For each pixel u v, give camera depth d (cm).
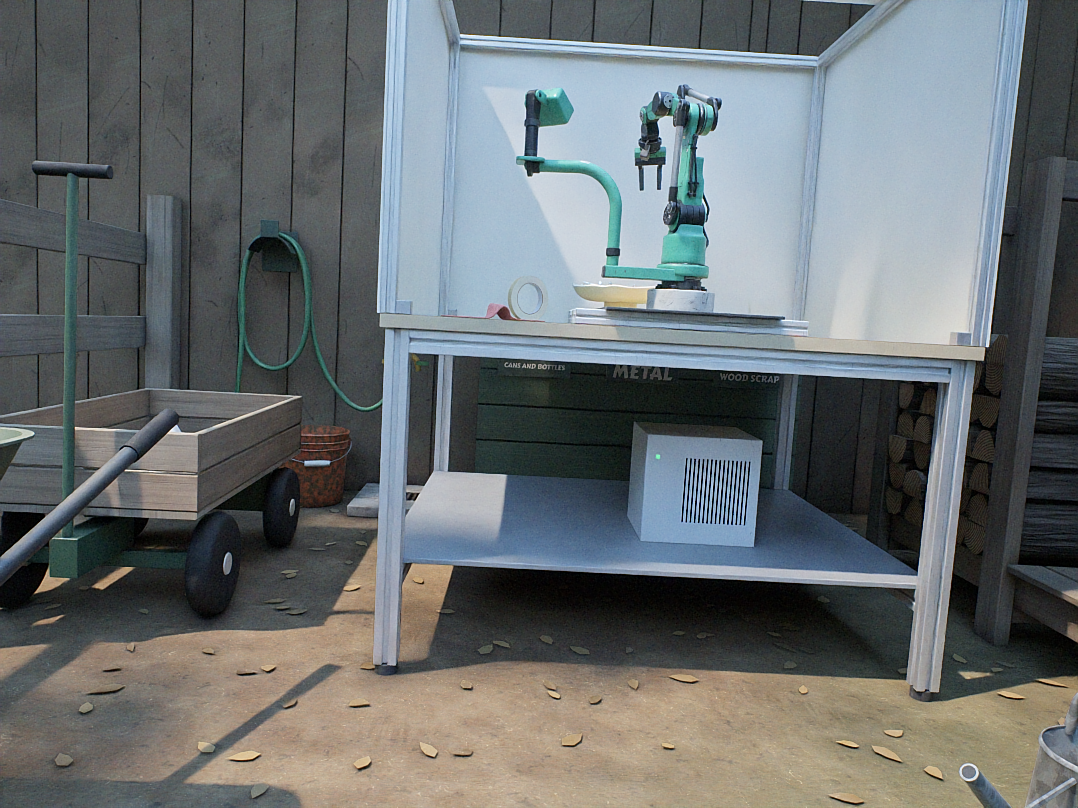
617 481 266.3
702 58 257.0
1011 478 199.0
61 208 320.9
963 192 171.7
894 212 203.8
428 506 216.2
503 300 267.2
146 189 321.3
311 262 326.5
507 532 194.2
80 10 313.4
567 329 159.0
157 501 176.1
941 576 166.8
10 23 313.0
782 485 269.6
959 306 170.8
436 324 158.6
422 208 211.9
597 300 240.1
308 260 326.4
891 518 266.7
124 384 329.0
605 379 288.1
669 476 191.4
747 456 191.1
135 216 322.2
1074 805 104.2
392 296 158.0
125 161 319.9
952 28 180.1
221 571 190.1
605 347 160.4
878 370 161.5
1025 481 198.6
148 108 318.1
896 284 200.5
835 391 339.6
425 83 204.7
